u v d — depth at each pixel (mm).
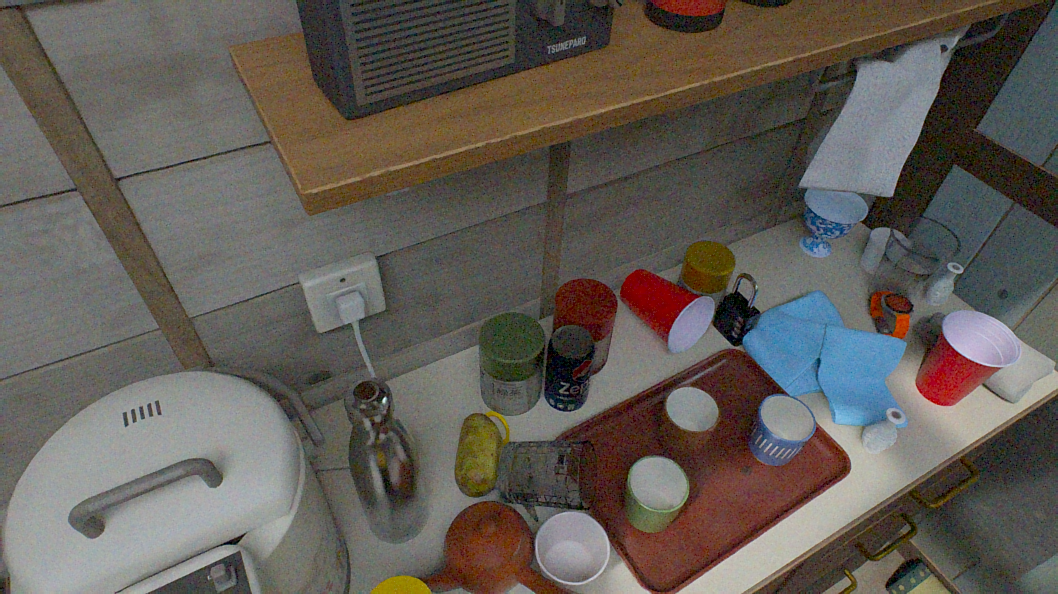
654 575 746
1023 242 1103
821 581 1235
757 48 559
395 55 440
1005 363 860
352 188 419
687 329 991
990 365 829
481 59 481
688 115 870
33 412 672
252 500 500
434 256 809
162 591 452
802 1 629
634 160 876
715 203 1043
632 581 745
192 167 584
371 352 870
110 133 532
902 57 656
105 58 496
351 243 731
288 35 538
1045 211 1054
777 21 597
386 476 642
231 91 557
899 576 1501
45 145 515
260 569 485
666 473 775
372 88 447
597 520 769
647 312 957
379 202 713
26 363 632
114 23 484
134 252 606
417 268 809
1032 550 1281
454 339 940
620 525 784
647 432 872
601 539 725
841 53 581
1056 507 1208
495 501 736
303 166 422
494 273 888
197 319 697
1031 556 1288
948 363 872
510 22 474
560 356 811
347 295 733
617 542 767
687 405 855
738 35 574
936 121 1156
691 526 787
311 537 577
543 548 740
